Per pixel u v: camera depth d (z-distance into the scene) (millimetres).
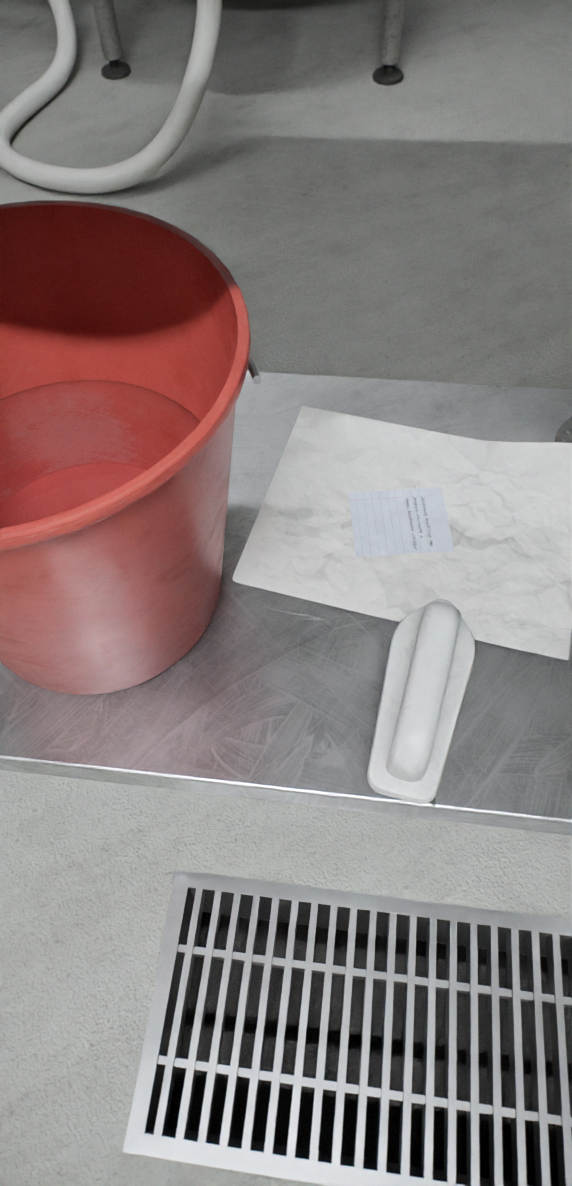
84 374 611
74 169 1302
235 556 670
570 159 1326
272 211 1281
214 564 561
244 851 735
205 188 1324
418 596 640
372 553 664
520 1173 599
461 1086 731
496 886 710
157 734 586
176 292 522
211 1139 661
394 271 1185
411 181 1310
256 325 1132
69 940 700
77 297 561
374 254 1209
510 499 688
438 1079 735
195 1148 615
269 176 1335
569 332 1097
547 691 592
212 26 1179
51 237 529
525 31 1575
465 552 661
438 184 1302
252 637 627
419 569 654
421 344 1097
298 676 607
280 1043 651
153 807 761
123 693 605
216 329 501
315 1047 753
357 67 1524
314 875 721
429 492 696
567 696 589
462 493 695
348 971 678
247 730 585
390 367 1074
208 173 1348
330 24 1626
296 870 724
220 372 517
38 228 524
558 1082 634
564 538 664
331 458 723
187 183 1334
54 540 389
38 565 406
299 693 599
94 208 509
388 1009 661
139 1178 606
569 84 1457
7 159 1337
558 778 556
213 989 783
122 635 516
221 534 550
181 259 499
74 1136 622
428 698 502
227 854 735
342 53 1557
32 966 690
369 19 1631
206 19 1172
